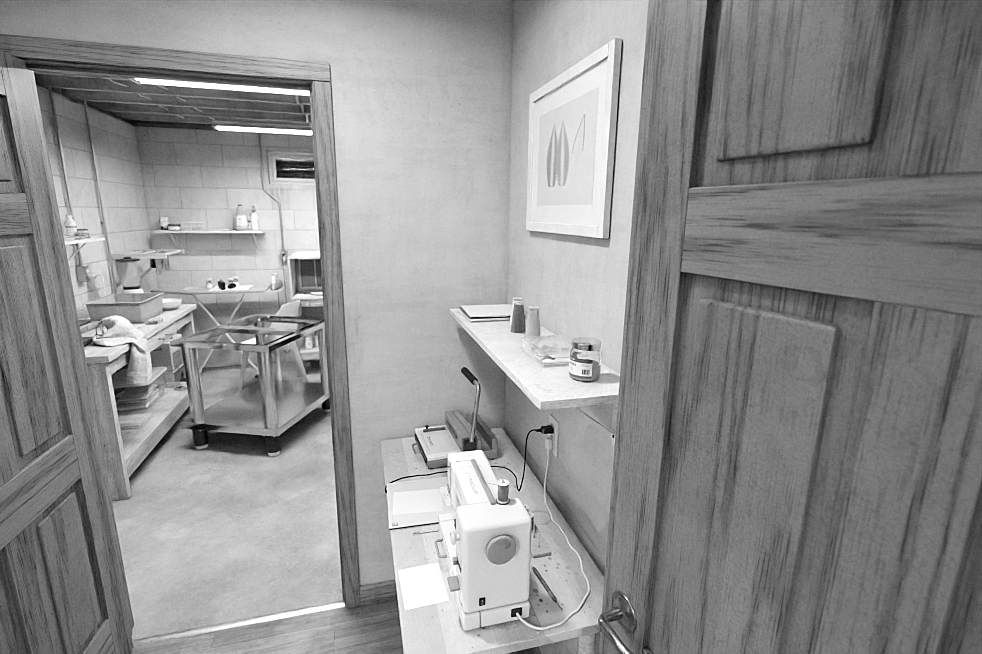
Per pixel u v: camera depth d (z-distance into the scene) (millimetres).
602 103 1125
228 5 1501
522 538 1030
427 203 1790
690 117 630
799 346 523
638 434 774
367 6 1600
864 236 454
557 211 1403
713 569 658
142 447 3015
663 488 746
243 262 5038
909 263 424
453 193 1807
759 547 589
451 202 1812
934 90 399
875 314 451
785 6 508
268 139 4853
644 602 793
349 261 1762
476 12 1691
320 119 1624
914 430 430
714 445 640
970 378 392
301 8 1553
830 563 508
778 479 558
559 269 1434
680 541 711
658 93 678
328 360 1857
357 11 1596
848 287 471
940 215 401
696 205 632
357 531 2005
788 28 507
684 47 630
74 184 3505
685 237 653
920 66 407
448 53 1697
